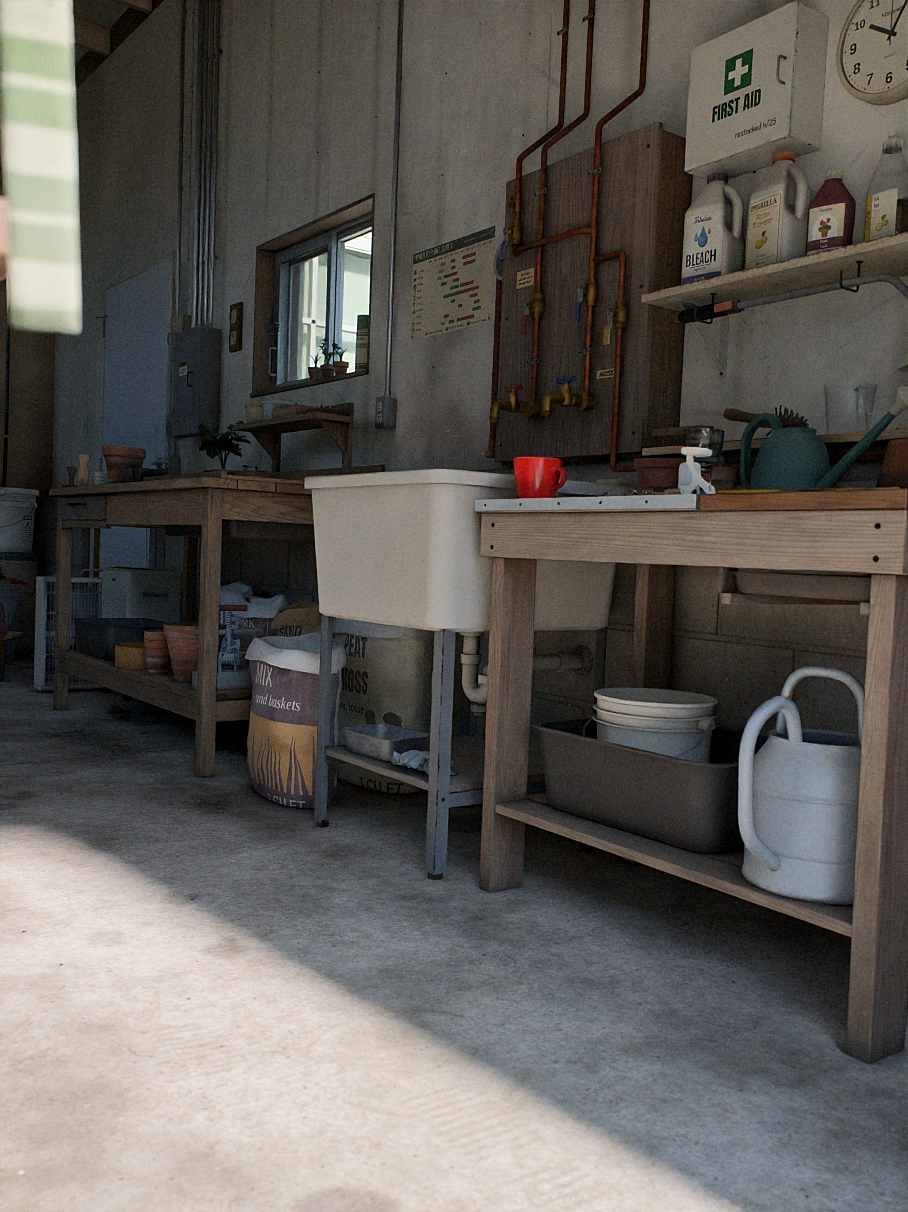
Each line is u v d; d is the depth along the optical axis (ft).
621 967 6.008
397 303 11.844
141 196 18.073
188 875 7.349
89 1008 5.228
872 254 6.575
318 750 8.741
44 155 1.451
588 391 8.691
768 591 5.592
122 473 12.573
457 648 10.379
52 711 14.023
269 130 14.331
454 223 11.006
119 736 12.425
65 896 6.833
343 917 6.632
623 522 6.154
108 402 19.241
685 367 8.529
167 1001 5.335
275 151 14.191
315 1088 4.538
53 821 8.614
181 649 11.331
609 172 8.583
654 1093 4.615
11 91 1.430
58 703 14.107
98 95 19.798
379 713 9.981
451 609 7.349
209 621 10.363
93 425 20.017
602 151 8.649
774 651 7.443
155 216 17.571
